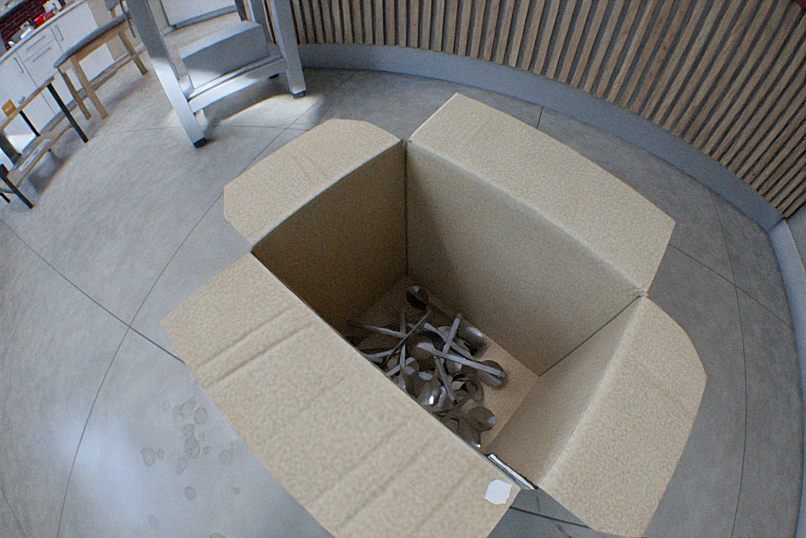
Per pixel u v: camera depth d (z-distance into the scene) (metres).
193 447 0.382
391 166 0.284
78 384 0.396
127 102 0.891
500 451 0.310
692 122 0.539
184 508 0.347
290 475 0.155
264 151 0.618
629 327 0.204
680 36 0.362
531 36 0.543
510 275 0.320
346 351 0.188
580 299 0.272
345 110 0.685
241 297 0.196
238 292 0.197
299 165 0.248
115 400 0.394
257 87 0.773
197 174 0.596
